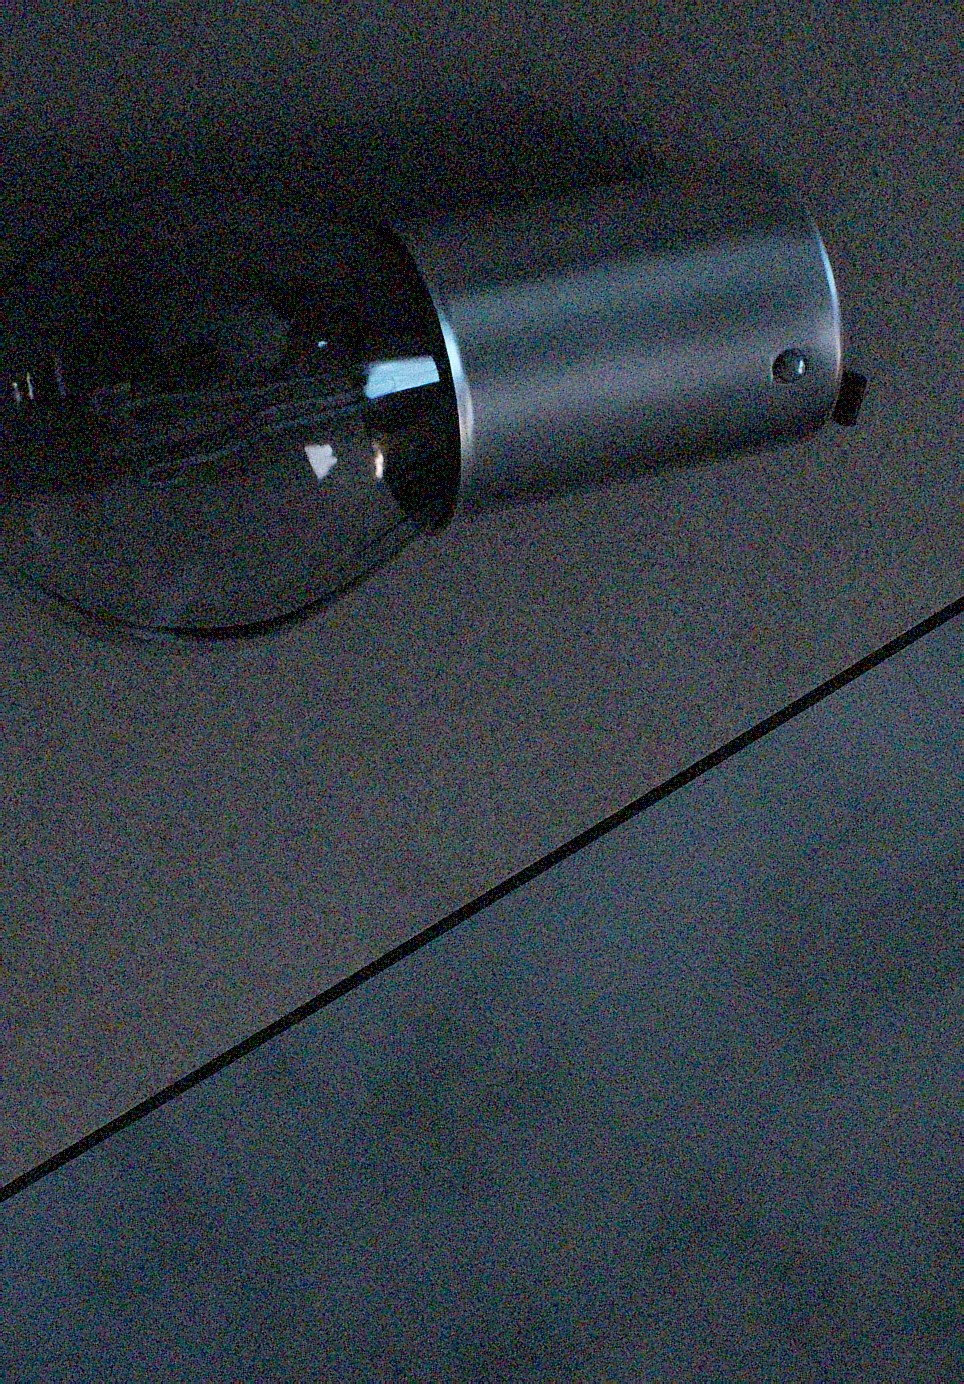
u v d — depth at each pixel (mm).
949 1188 448
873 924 417
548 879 397
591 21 155
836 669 180
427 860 178
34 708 166
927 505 176
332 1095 405
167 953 176
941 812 411
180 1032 180
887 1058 431
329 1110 406
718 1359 452
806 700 182
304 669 170
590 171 159
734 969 414
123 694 167
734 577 175
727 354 149
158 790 171
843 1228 445
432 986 400
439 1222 421
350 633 169
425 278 144
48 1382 416
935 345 171
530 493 150
